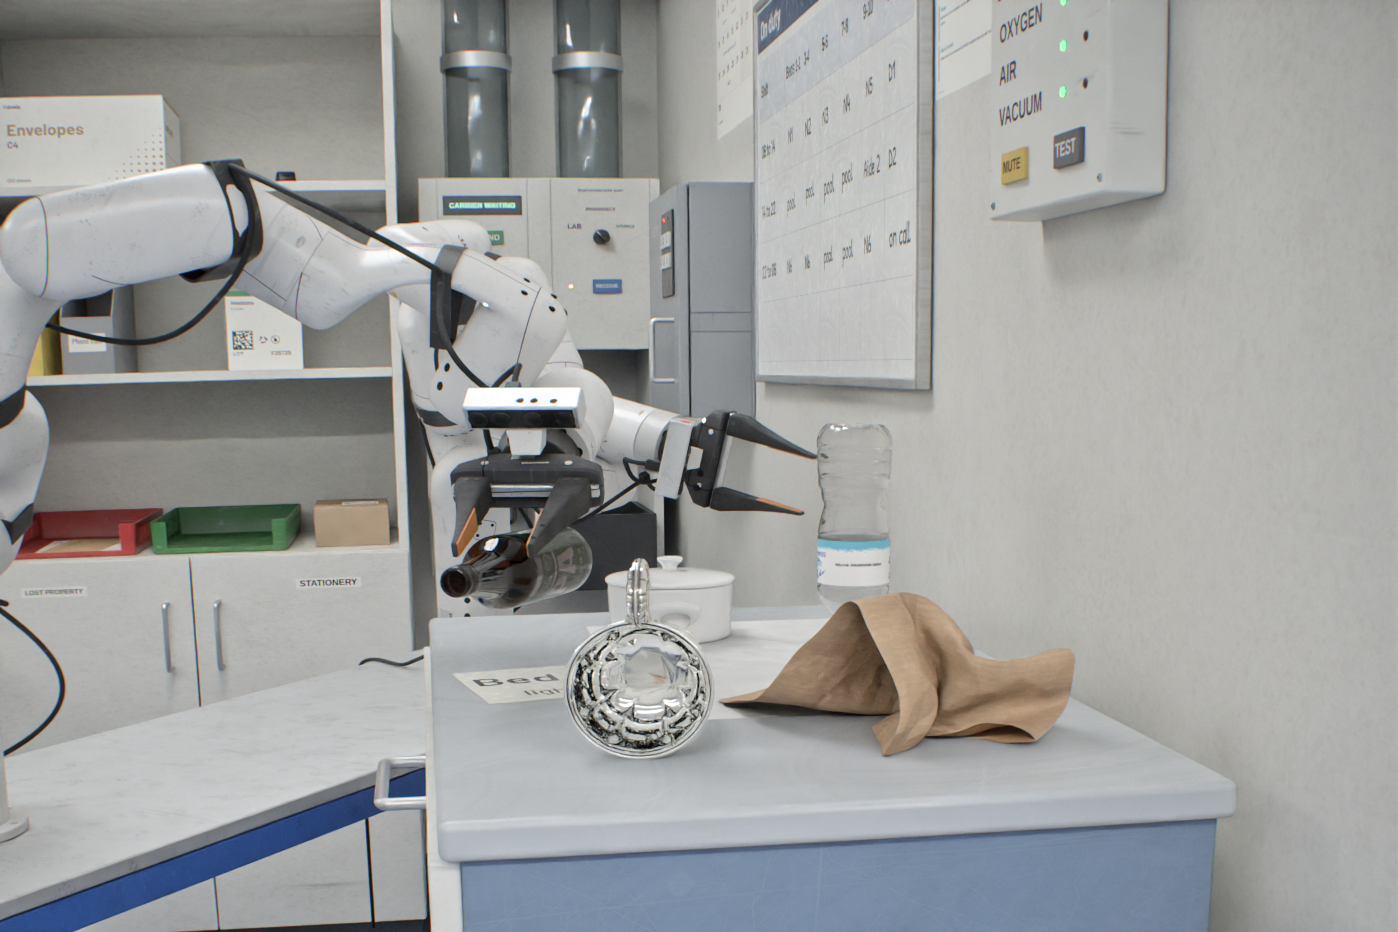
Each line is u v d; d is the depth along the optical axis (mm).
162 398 3314
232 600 2989
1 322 1266
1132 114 1074
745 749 1029
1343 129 870
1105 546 1230
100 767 1619
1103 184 1087
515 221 3077
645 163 3379
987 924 941
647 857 900
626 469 1792
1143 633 1170
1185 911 960
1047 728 1033
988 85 1420
